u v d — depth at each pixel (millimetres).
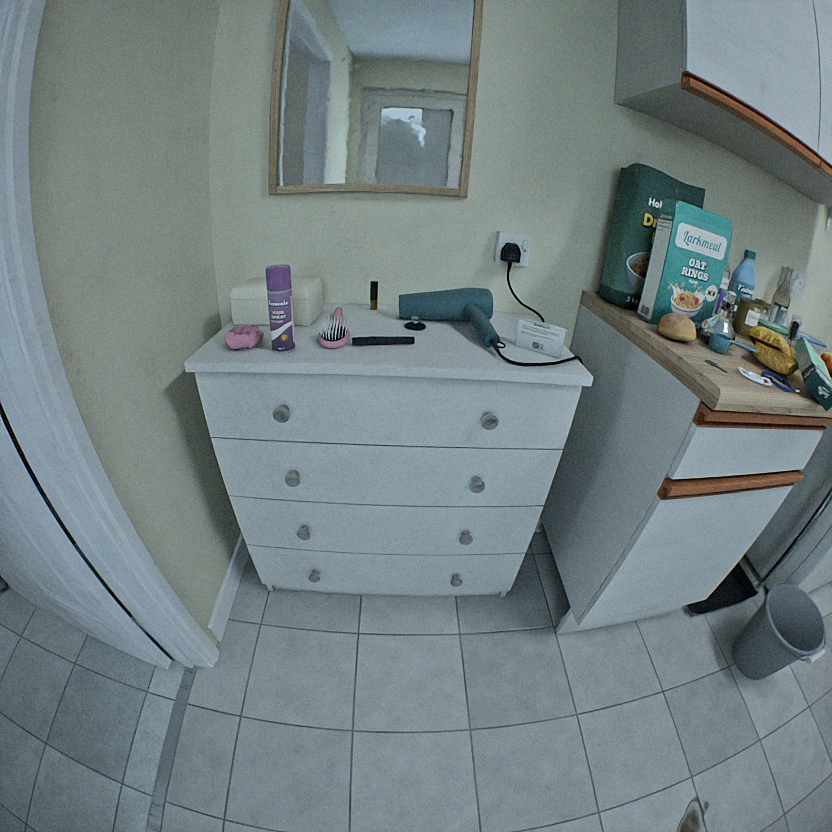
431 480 835
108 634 716
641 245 788
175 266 722
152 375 684
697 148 760
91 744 506
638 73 578
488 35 632
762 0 272
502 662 955
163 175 593
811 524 868
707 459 599
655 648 955
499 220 901
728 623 988
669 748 658
